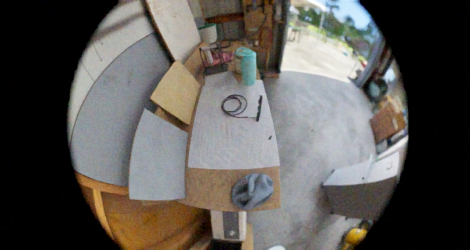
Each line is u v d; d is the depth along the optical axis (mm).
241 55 361
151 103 360
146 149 206
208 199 277
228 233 406
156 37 277
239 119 418
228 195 283
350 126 1131
